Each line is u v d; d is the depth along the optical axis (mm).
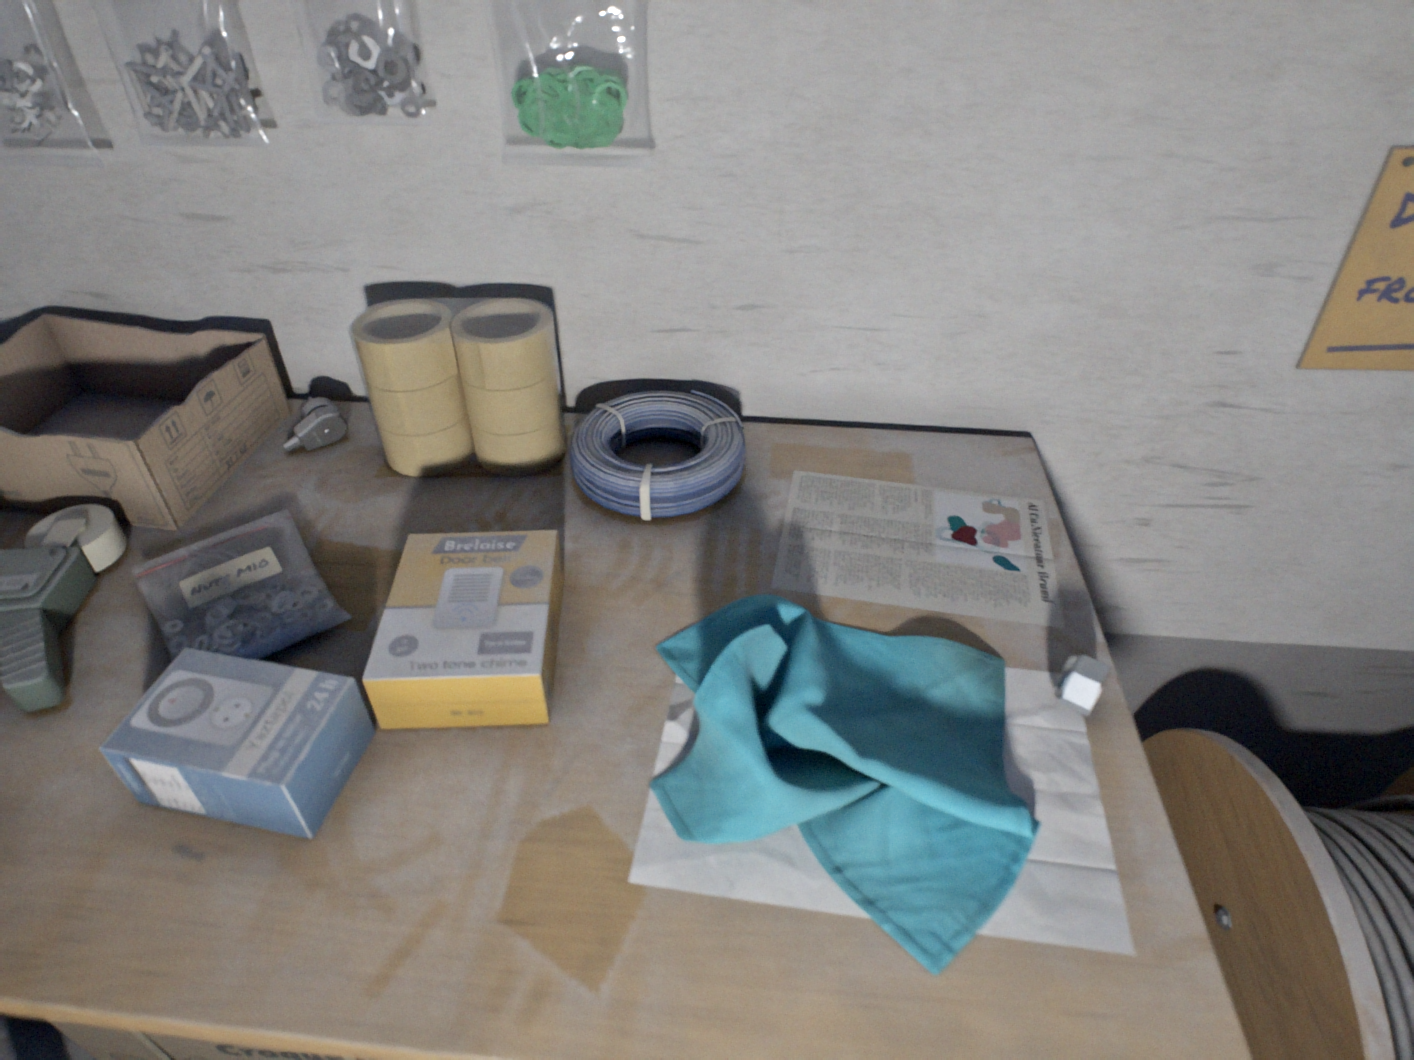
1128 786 570
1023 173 749
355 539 760
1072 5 665
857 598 708
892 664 650
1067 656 660
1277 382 852
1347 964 684
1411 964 757
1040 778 575
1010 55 691
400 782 569
